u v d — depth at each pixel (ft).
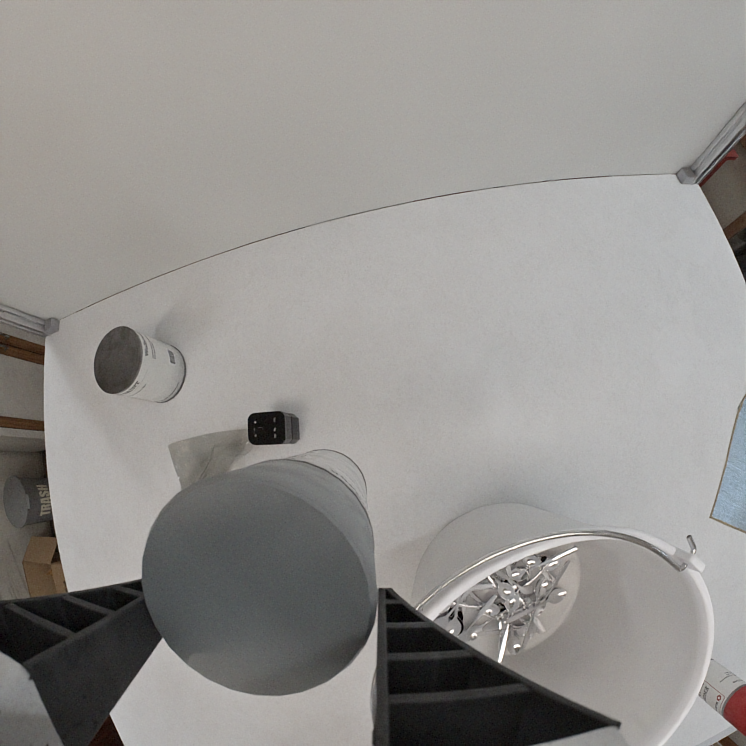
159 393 1.808
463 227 1.922
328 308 1.926
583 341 1.730
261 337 1.944
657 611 0.884
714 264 1.691
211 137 1.238
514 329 1.786
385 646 0.219
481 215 1.923
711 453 1.513
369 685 1.529
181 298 2.064
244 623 0.245
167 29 0.729
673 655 0.740
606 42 0.939
